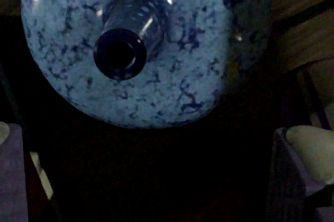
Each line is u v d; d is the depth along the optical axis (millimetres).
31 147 338
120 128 351
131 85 251
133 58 198
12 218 120
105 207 368
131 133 352
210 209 307
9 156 117
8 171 114
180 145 337
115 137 353
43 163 348
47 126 354
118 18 208
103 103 258
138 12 215
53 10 246
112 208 368
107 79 251
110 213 369
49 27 249
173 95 253
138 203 365
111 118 264
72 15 244
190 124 347
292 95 314
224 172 355
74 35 246
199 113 262
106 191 364
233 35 245
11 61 342
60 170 362
